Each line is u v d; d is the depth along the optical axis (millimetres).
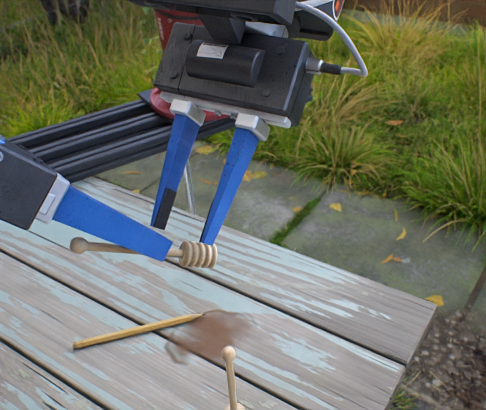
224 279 683
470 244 1759
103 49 3123
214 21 392
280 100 397
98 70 2940
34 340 622
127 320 637
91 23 3762
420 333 594
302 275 680
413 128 2402
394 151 2256
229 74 407
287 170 2190
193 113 436
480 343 1439
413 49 2959
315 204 1988
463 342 1446
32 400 557
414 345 582
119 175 2241
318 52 3027
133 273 703
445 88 2567
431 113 2485
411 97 2590
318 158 2141
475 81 2675
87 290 683
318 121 2434
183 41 438
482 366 1384
